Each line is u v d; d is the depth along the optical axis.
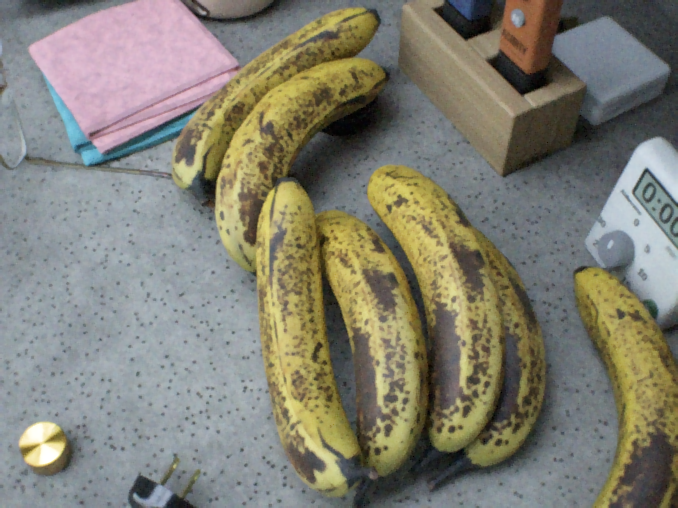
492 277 0.441
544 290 0.520
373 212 0.554
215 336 0.501
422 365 0.426
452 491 0.447
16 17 0.673
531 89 0.547
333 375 0.452
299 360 0.448
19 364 0.490
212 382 0.484
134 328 0.504
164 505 0.420
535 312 0.511
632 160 0.482
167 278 0.525
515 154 0.560
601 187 0.567
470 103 0.566
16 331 0.503
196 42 0.625
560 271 0.528
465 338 0.423
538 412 0.449
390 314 0.433
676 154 0.470
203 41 0.626
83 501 0.443
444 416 0.424
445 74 0.578
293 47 0.570
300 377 0.442
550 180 0.571
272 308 0.462
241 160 0.503
